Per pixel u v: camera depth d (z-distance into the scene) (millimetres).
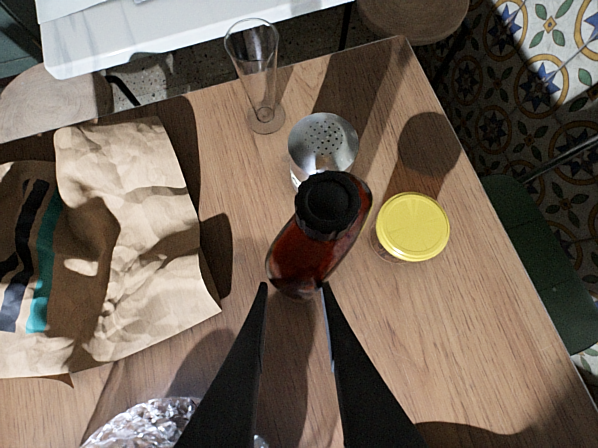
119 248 358
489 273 336
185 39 461
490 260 340
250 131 396
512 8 805
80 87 787
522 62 819
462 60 1030
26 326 273
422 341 320
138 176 350
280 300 337
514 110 884
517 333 319
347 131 293
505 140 944
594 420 295
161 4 468
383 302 332
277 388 313
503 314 324
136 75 1344
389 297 333
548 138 805
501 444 293
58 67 444
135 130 358
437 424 299
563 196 808
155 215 358
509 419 298
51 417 313
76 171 335
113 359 313
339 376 140
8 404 318
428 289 334
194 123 403
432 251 282
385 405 126
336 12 1400
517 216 650
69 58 446
